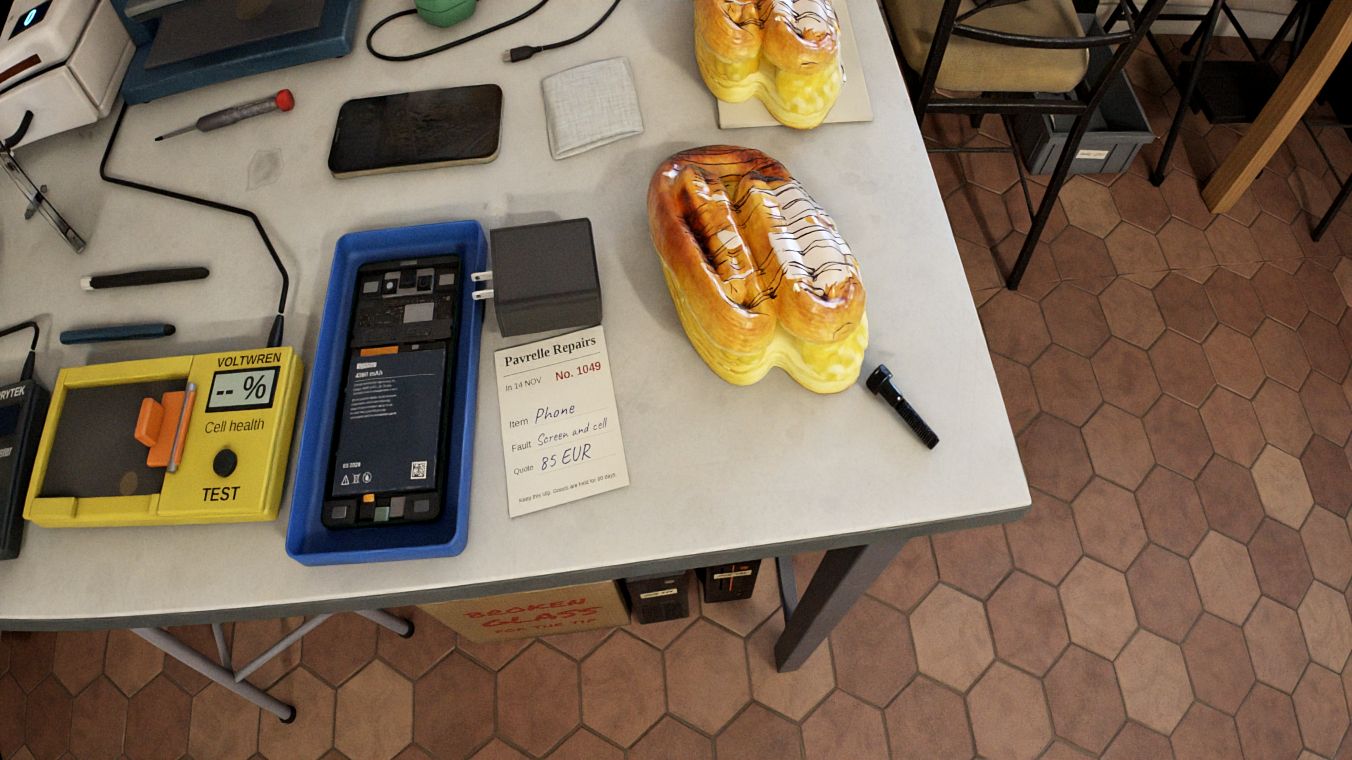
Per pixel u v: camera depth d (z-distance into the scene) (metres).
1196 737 1.130
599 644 1.219
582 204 0.488
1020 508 0.398
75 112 0.506
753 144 0.510
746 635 1.224
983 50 1.134
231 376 0.405
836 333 0.400
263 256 0.474
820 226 0.409
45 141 0.537
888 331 0.445
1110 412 1.390
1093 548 1.276
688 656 1.207
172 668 1.188
